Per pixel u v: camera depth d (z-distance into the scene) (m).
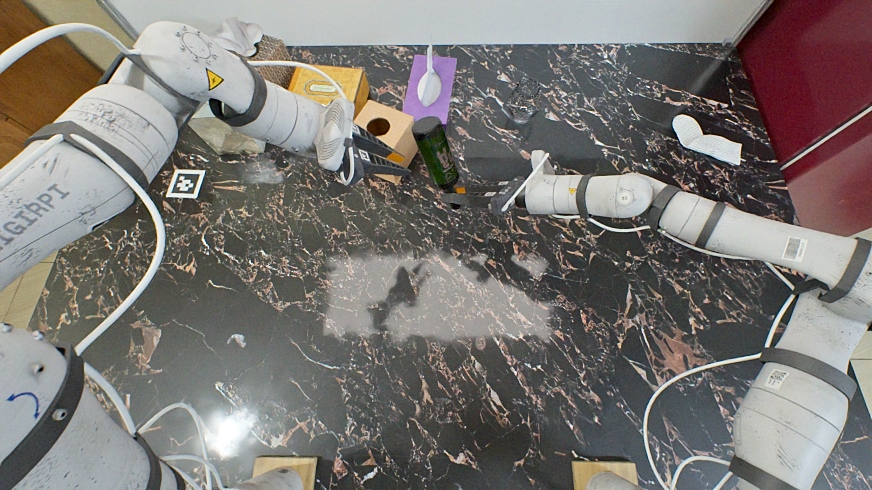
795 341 0.515
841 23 0.935
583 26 1.134
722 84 1.120
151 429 0.805
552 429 0.792
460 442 0.786
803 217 1.293
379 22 1.128
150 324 0.887
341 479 0.765
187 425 0.807
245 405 0.819
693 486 0.750
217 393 0.829
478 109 1.102
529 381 0.827
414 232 0.962
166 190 1.020
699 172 1.012
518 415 0.802
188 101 0.360
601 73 1.144
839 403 0.451
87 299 0.912
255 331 0.877
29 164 0.238
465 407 0.810
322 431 0.798
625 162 1.027
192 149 1.068
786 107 1.089
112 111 0.293
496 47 1.190
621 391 0.816
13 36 1.252
